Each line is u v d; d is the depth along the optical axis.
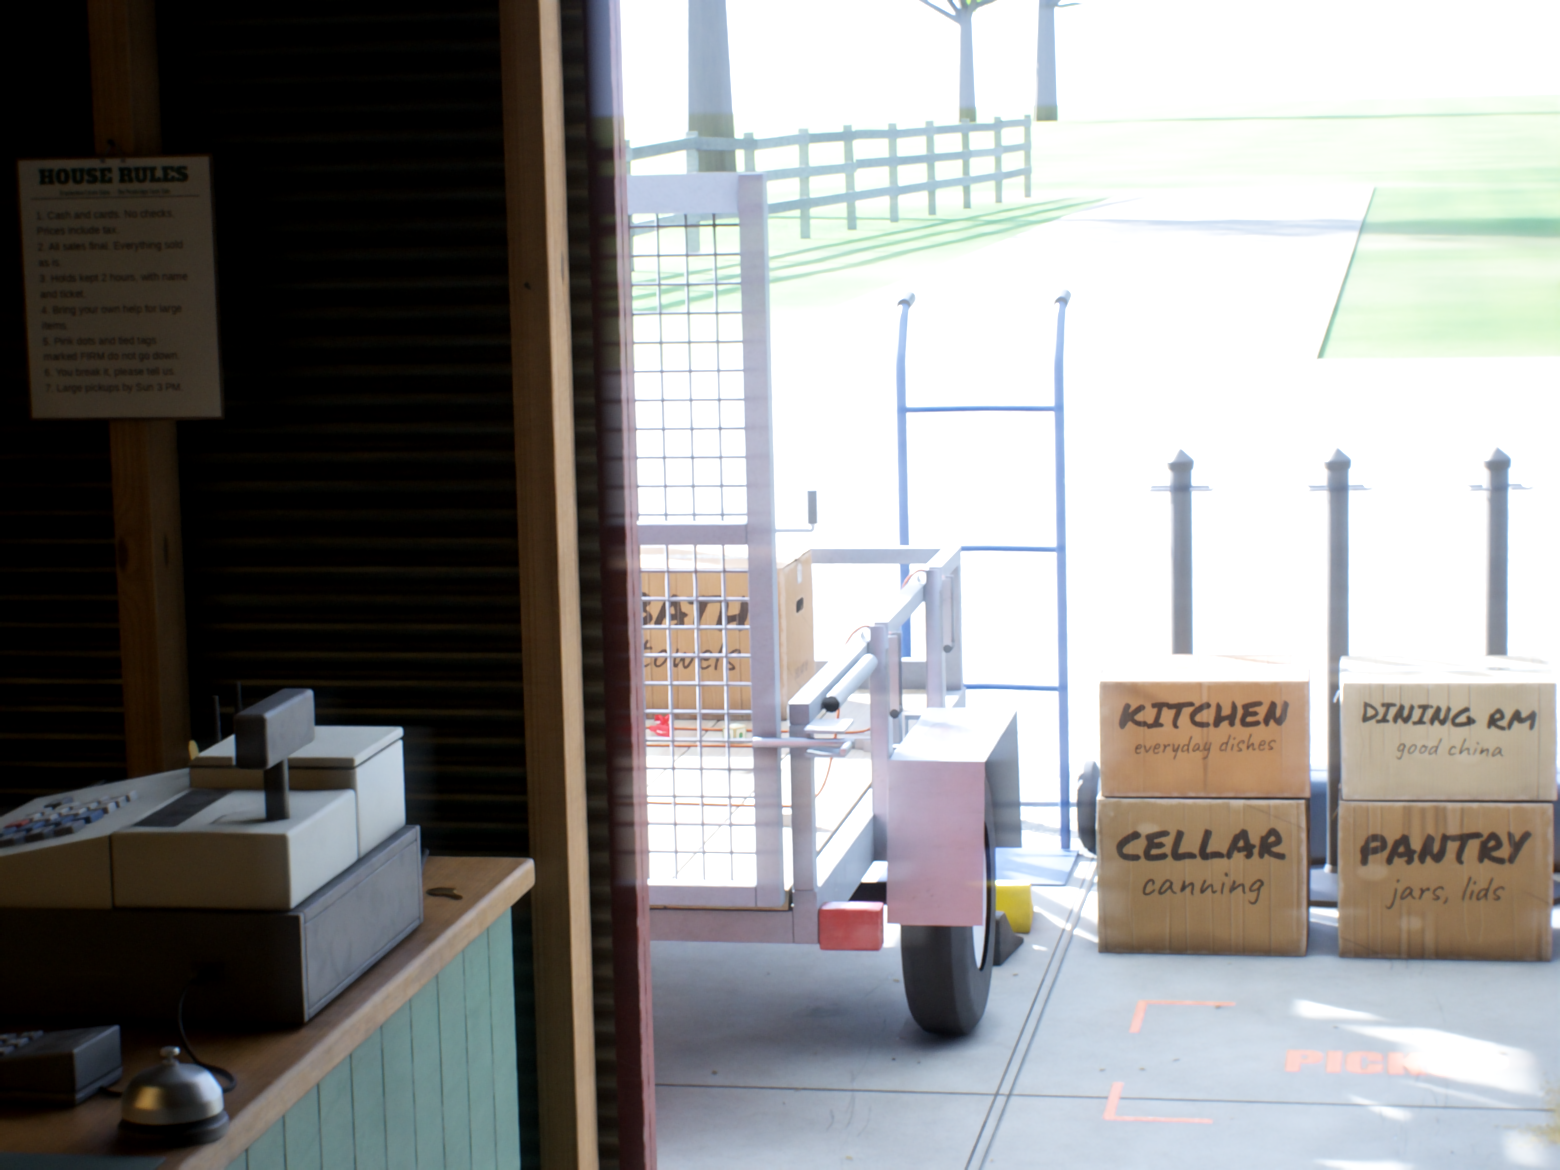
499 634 3.775
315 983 2.929
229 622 3.829
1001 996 6.460
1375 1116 5.653
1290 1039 6.121
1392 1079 5.860
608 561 3.769
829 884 5.527
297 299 3.766
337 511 3.787
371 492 3.779
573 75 3.671
